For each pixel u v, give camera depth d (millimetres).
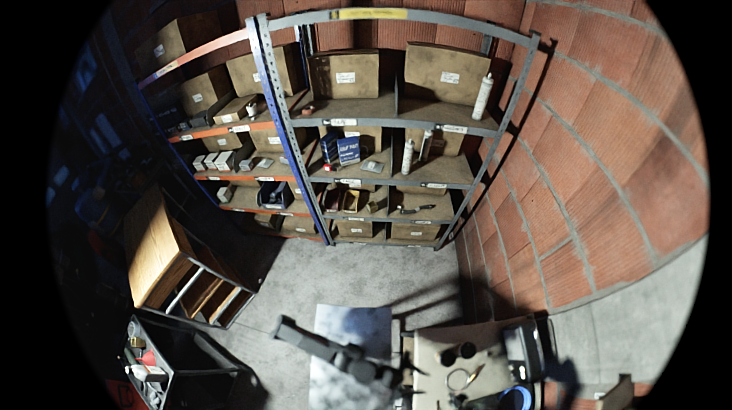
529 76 719
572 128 511
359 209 1450
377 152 1237
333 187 1524
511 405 406
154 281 582
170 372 410
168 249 706
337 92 902
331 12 457
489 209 1226
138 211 845
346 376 575
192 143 1406
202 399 735
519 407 391
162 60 481
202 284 1058
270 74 622
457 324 1374
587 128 434
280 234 1760
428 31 812
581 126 462
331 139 1080
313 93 898
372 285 1609
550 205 660
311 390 524
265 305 1433
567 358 361
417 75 840
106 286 530
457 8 682
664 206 154
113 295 566
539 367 400
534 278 706
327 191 1470
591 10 226
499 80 968
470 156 1487
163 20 492
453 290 1566
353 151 1099
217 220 1965
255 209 1431
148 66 465
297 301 1488
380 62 983
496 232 1113
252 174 1120
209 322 1054
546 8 434
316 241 1865
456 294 1541
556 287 556
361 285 1608
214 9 592
